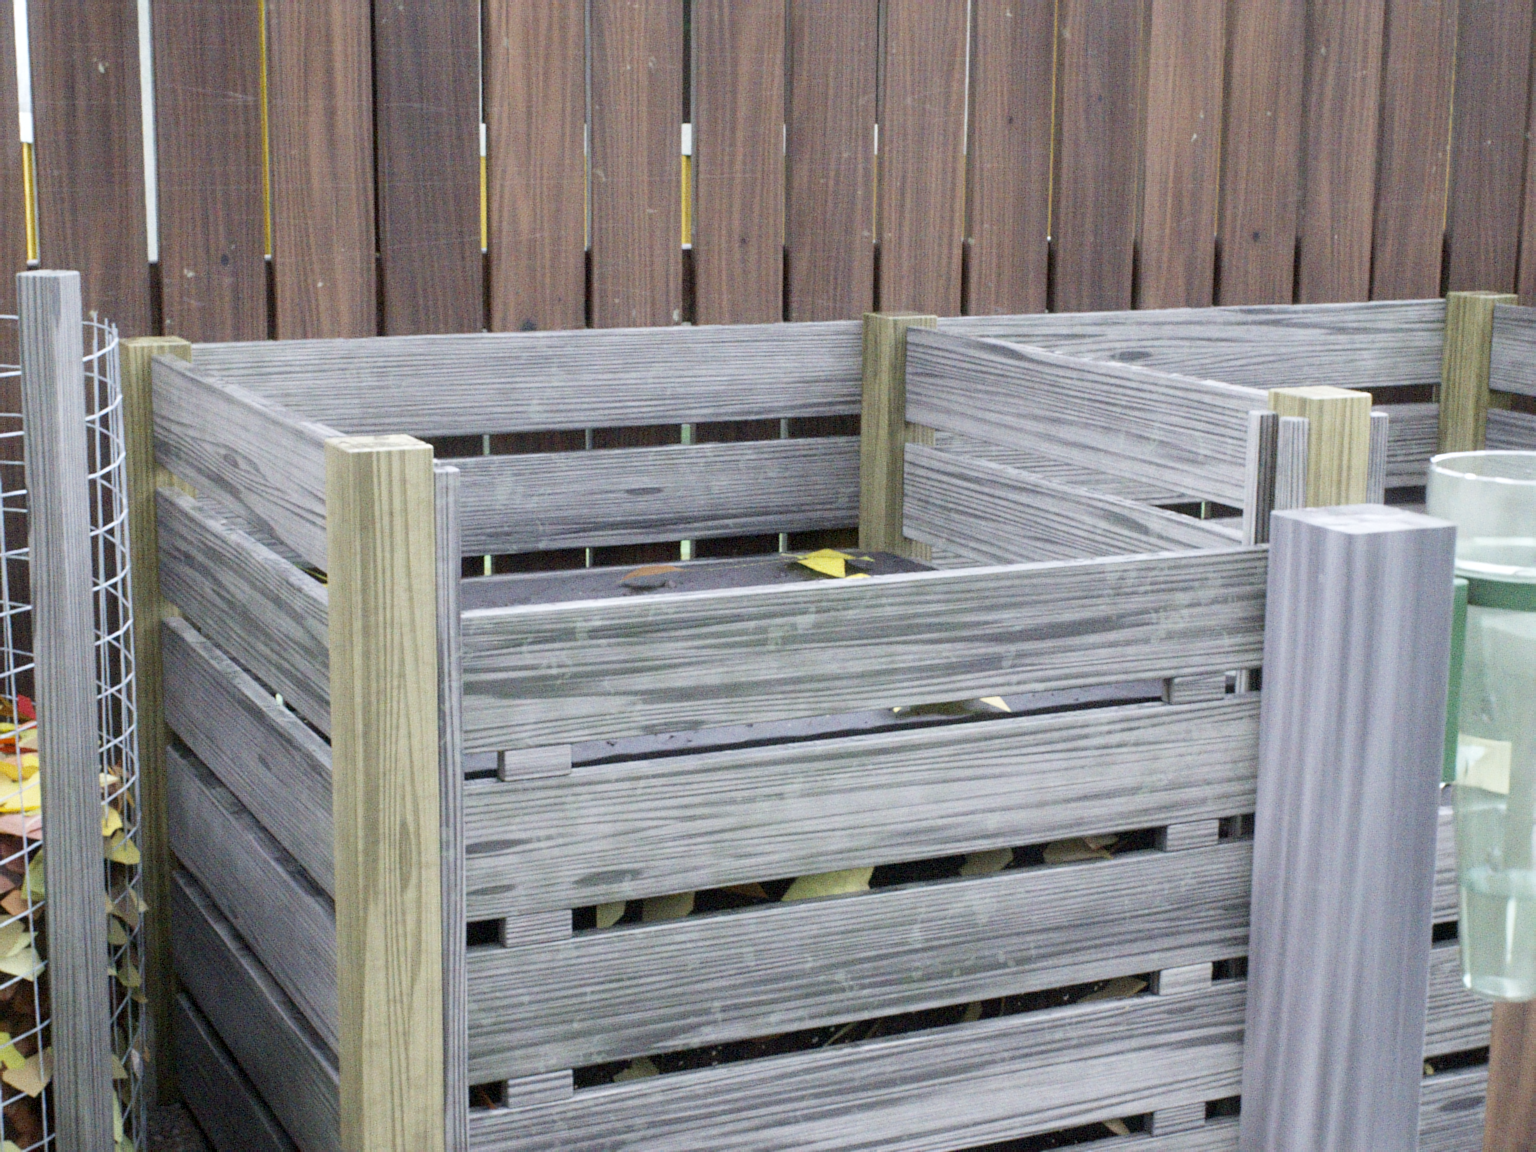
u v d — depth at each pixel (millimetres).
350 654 2004
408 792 2040
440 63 2944
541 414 3001
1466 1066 2692
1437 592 812
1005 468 2938
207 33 2825
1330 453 2377
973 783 2302
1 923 2090
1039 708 2374
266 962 2445
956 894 2316
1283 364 3452
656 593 2870
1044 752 2330
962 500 3015
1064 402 2793
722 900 2308
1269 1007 852
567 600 2837
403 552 2001
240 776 2485
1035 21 3272
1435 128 3581
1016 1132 2395
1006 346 2897
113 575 2891
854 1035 2352
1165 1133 2473
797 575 2995
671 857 2182
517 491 3006
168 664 2755
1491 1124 1088
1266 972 852
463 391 2954
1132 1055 2438
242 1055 2571
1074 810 2356
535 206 3028
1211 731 2408
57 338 2007
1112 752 2363
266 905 2427
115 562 2889
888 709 2381
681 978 2209
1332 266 3546
